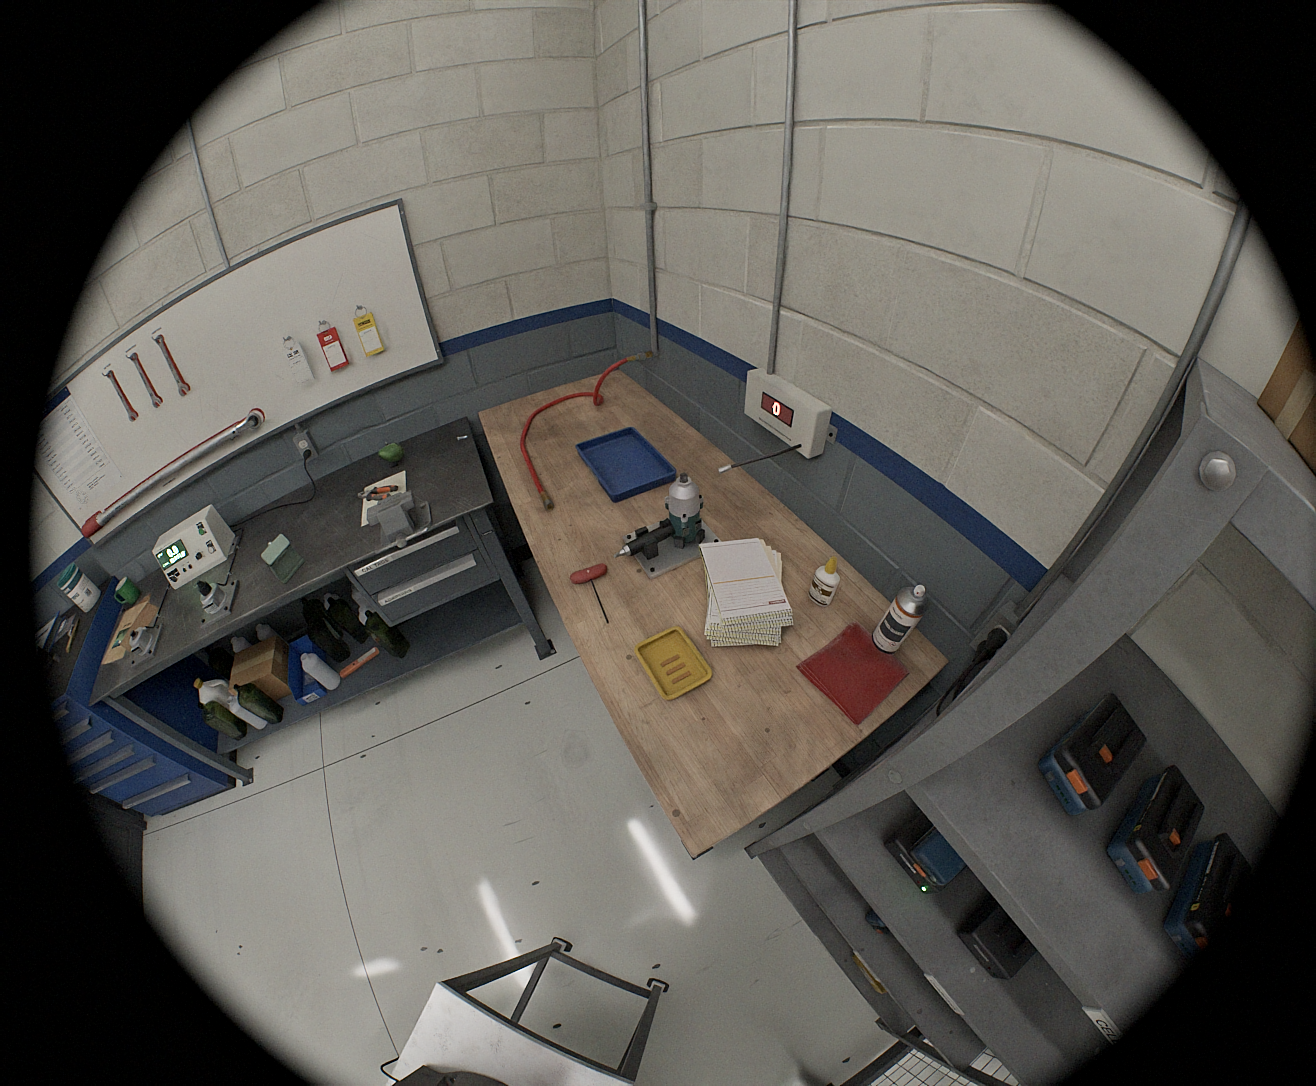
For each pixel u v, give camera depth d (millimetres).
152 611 821
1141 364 307
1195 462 89
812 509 1039
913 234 501
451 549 1229
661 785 648
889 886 517
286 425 1106
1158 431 310
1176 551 105
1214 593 285
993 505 591
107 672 617
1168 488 103
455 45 627
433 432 1478
